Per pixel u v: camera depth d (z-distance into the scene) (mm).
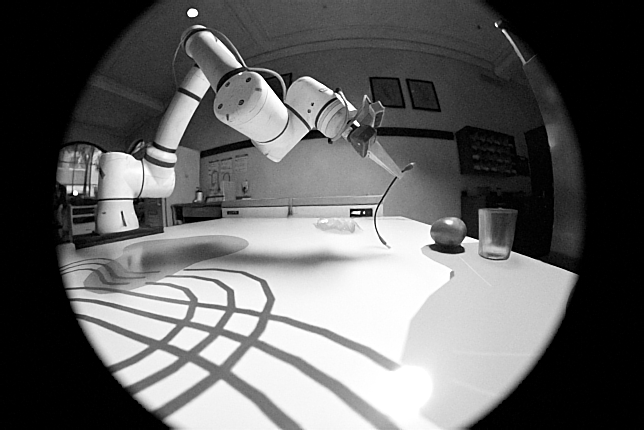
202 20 935
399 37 1471
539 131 986
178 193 1782
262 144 355
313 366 85
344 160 1860
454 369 57
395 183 1778
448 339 87
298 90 342
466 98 1515
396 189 1780
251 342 105
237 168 2087
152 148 451
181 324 105
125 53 707
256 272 254
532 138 1165
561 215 107
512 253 202
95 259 157
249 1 882
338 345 106
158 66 1344
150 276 178
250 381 67
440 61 1528
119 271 157
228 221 992
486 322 86
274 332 121
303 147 1930
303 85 338
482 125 1503
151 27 624
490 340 65
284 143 370
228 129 2099
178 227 700
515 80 1195
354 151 1837
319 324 135
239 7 933
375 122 360
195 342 89
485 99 1442
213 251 354
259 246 418
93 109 1144
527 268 133
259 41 1594
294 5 1054
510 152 1303
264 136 303
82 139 1321
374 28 1393
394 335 109
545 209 977
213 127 2148
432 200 1711
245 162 2063
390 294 178
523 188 1399
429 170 1700
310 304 169
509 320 72
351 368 82
